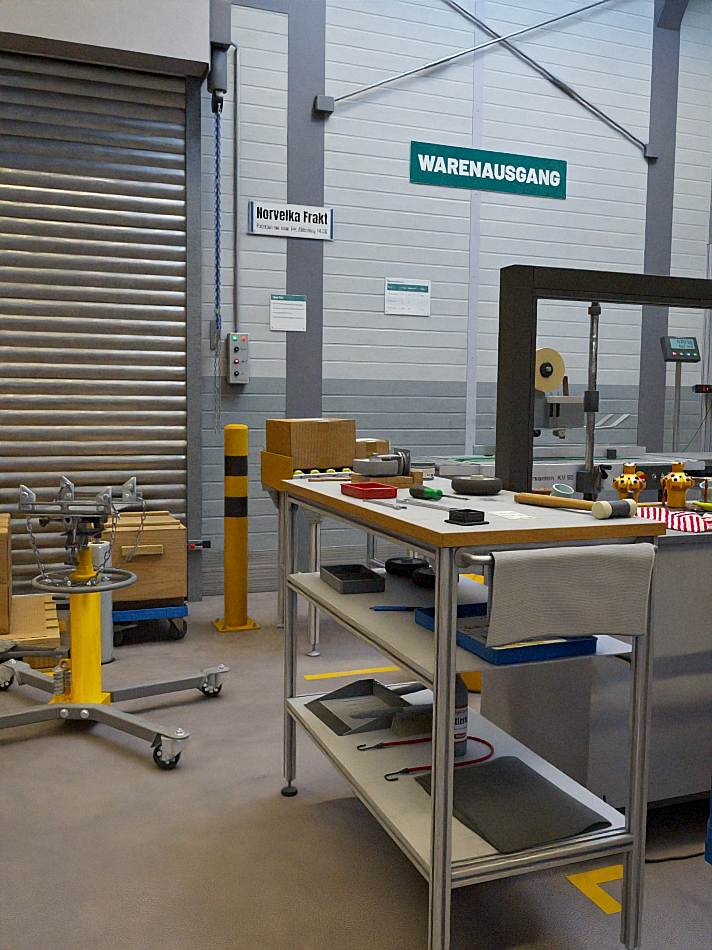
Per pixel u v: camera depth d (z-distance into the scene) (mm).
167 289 4571
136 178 4468
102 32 4145
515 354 2217
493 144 5292
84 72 4337
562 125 5454
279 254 4871
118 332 4498
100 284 4447
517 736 2415
